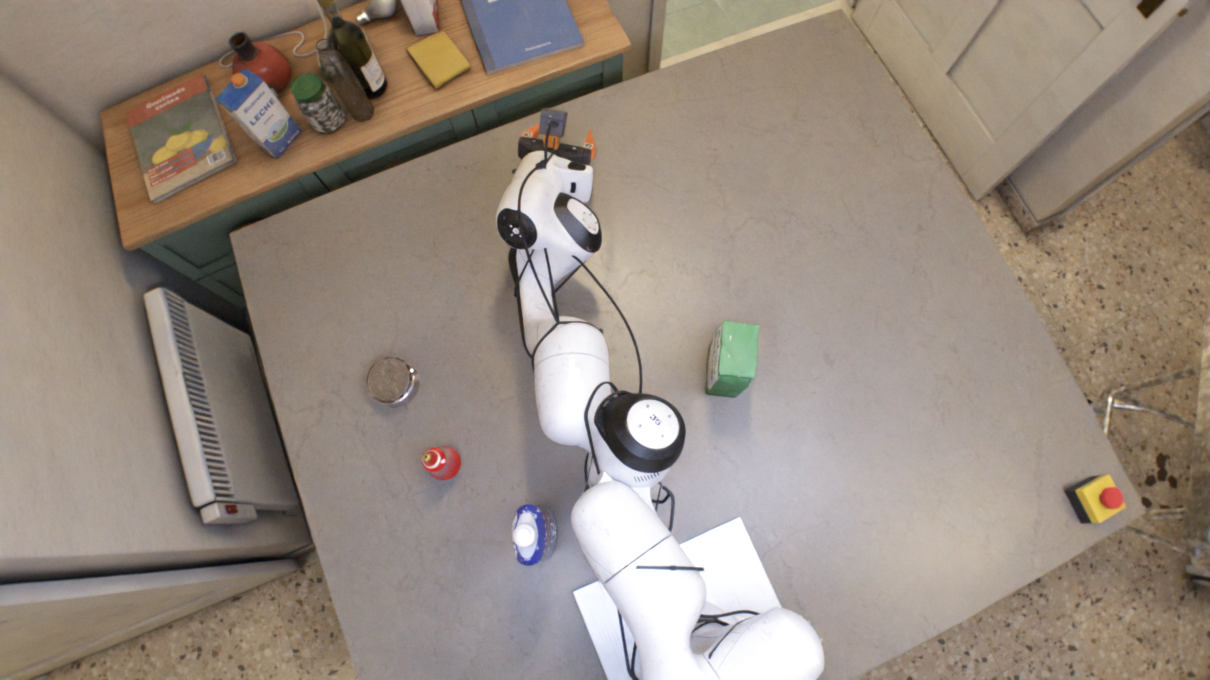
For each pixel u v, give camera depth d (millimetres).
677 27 2522
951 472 1161
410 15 1441
